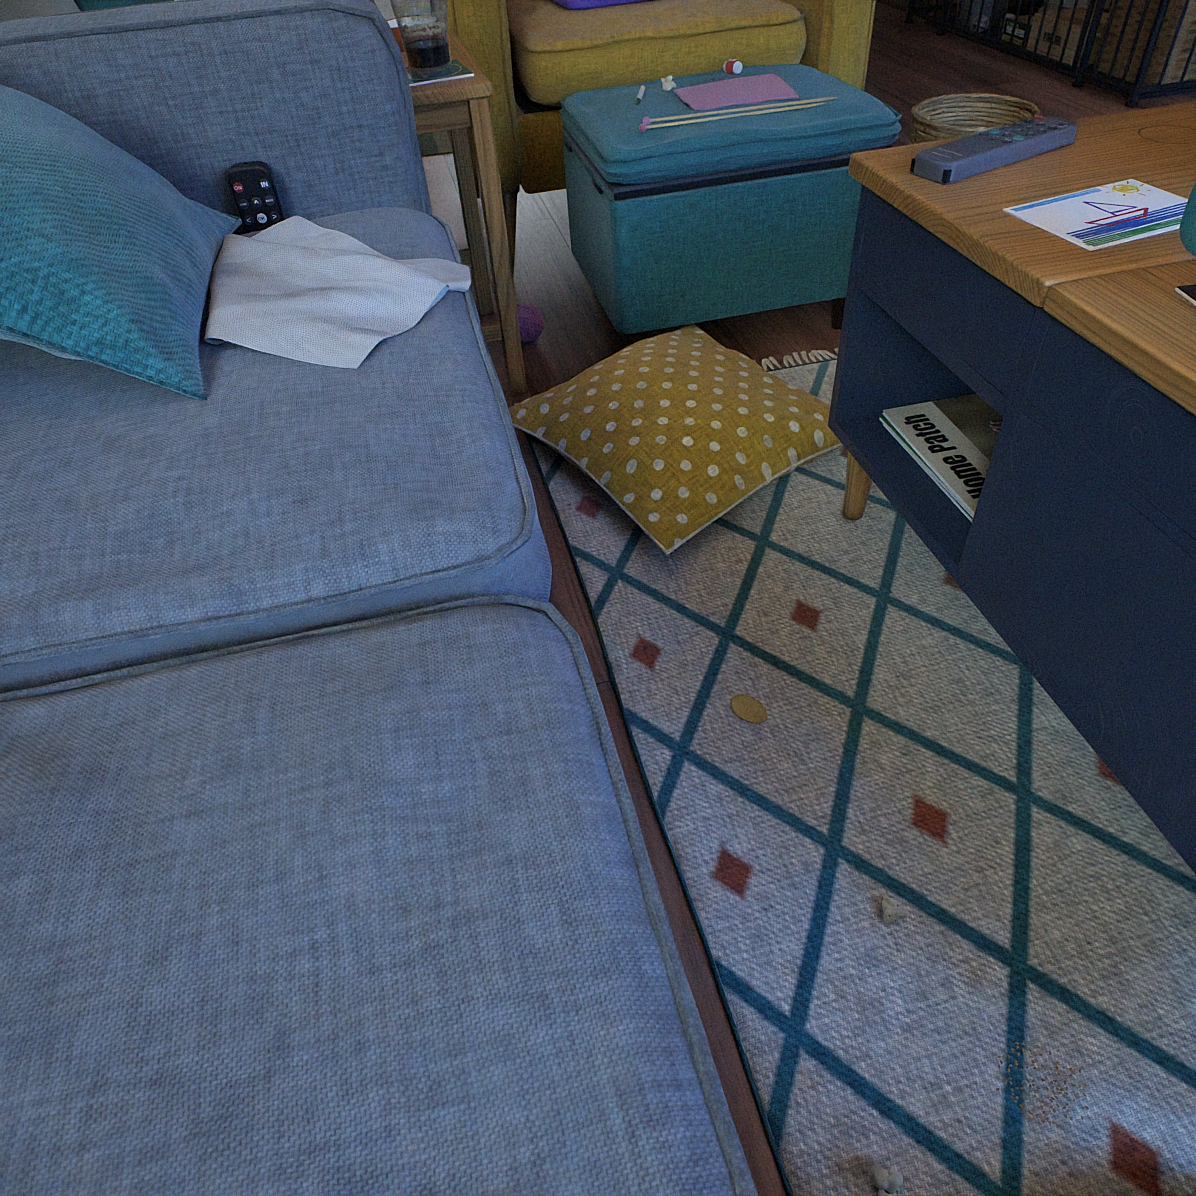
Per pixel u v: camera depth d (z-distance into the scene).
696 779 0.871
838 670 0.964
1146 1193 0.603
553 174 1.666
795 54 1.603
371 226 0.852
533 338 1.568
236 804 0.373
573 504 1.215
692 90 1.395
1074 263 0.662
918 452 0.977
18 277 0.569
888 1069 0.670
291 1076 0.295
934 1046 0.679
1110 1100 0.645
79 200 0.631
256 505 0.533
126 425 0.607
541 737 0.394
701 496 1.111
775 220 1.349
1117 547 0.644
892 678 0.950
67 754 0.405
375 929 0.331
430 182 2.270
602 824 0.365
